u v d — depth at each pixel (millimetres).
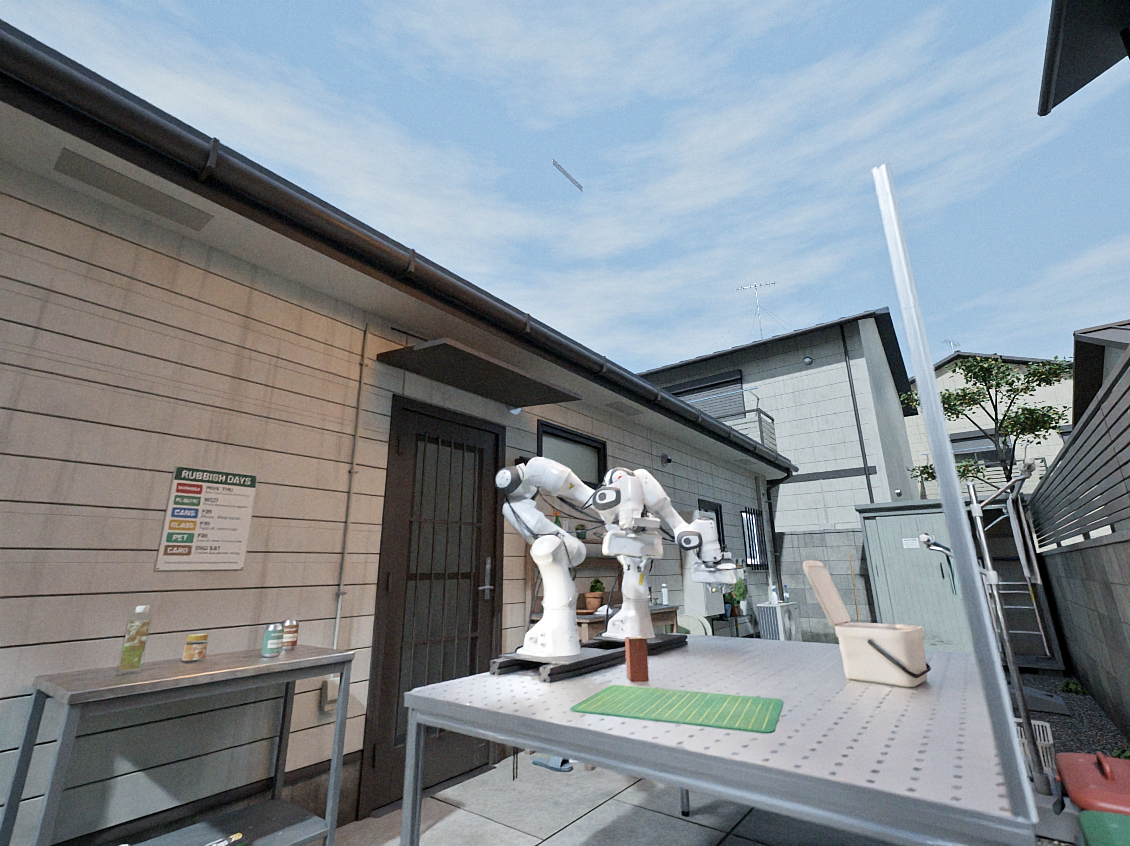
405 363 2952
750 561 7205
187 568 2068
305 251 2393
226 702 2098
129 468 1992
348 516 2617
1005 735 699
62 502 1826
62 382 1881
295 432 2503
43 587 1755
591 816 2419
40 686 1617
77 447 1881
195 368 2226
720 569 2162
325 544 2522
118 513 1937
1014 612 6247
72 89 1704
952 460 793
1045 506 4986
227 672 1707
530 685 1482
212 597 2121
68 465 1854
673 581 5275
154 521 2016
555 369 3821
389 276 2698
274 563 2327
